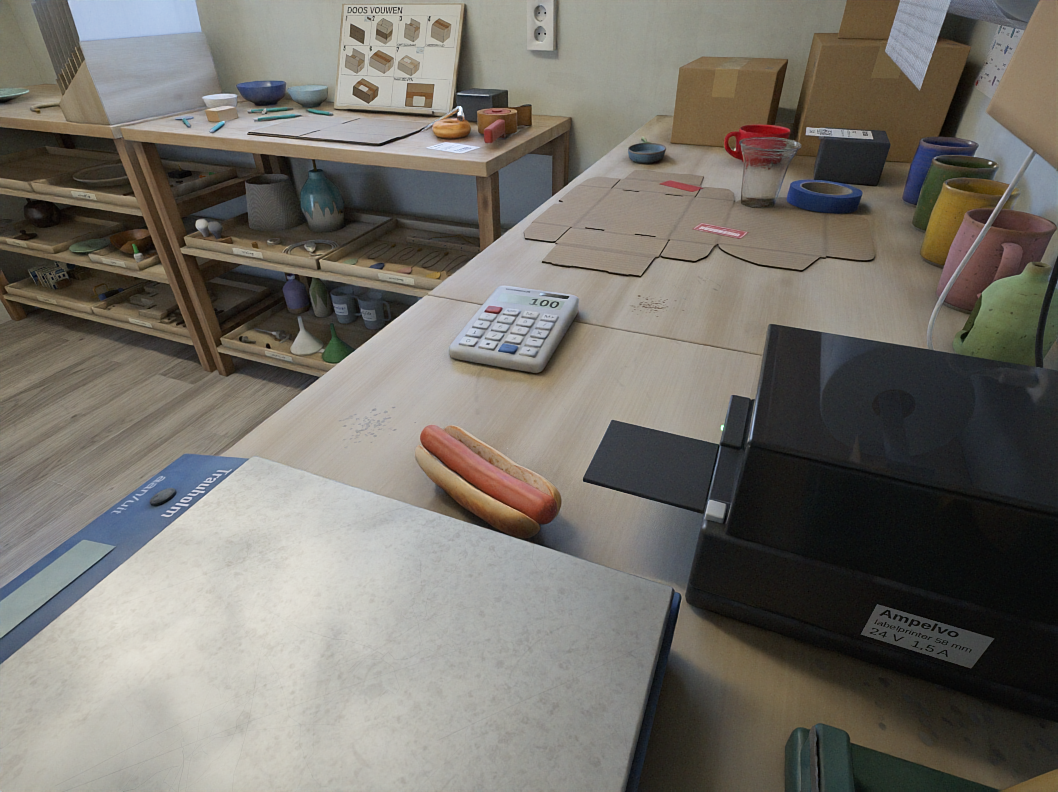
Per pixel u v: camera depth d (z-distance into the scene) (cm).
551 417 50.9
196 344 219.1
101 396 213.2
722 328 63.8
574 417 50.9
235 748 23.5
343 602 29.0
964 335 59.8
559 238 86.2
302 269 177.7
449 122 157.0
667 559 38.2
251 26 203.9
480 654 26.7
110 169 222.7
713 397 53.1
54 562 34.0
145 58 179.9
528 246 84.5
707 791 27.2
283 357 205.8
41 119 184.0
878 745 28.8
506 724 24.2
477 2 171.9
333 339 204.1
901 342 60.9
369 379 56.2
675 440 39.5
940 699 30.6
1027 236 59.5
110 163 230.4
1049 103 24.8
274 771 22.8
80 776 22.7
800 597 31.0
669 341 61.6
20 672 26.2
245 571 30.6
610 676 25.8
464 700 25.0
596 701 24.9
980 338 55.1
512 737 23.7
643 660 26.4
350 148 146.3
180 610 28.8
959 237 64.5
